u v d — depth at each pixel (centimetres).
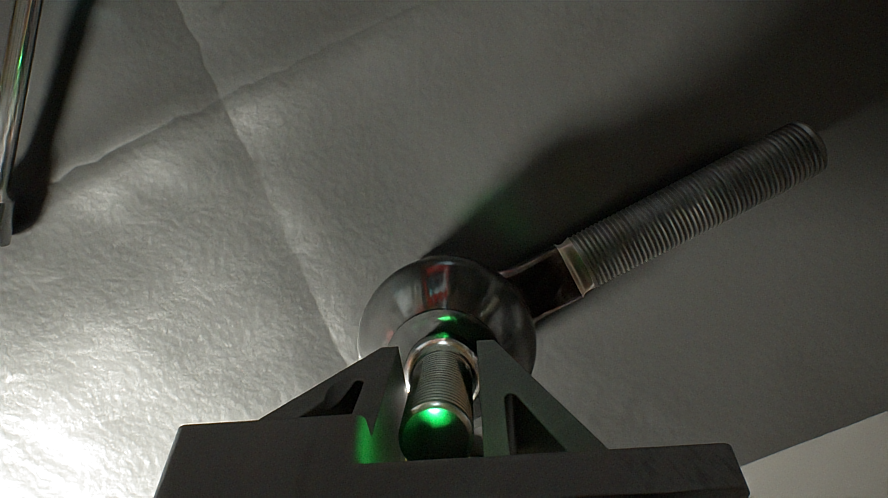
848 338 21.4
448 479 9.1
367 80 20.9
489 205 21.3
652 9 20.3
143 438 23.0
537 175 21.1
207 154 21.4
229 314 22.2
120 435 23.0
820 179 20.7
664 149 20.8
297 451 9.7
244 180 21.6
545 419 12.7
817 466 22.1
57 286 22.4
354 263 21.8
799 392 21.7
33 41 20.1
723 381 21.7
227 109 21.1
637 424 22.1
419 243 21.6
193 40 21.1
